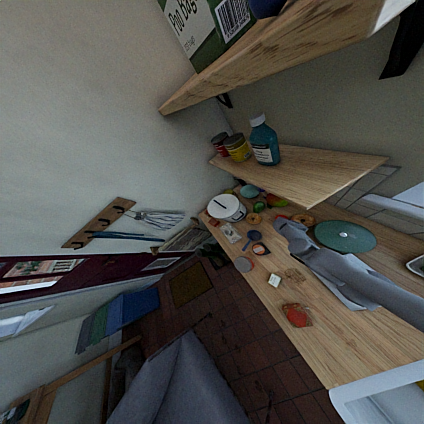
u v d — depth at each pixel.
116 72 0.301
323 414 0.687
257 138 0.294
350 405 0.309
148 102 0.365
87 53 0.267
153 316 1.565
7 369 1.077
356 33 0.051
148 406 0.675
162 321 1.467
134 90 0.335
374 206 0.362
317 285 0.417
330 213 0.504
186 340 0.914
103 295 1.394
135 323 1.652
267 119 0.354
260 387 0.846
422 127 0.177
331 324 0.361
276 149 0.315
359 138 0.242
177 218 0.779
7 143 0.312
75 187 0.453
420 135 0.185
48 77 0.269
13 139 0.312
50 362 1.220
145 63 0.309
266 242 0.574
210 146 0.558
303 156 0.334
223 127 0.517
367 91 0.182
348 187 0.366
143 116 0.384
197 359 0.824
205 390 0.706
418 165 0.217
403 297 0.130
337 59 0.174
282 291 0.455
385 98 0.176
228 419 0.625
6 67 0.242
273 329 0.958
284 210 0.609
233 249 0.641
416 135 0.188
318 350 0.349
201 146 0.540
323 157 0.302
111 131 0.379
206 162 0.615
